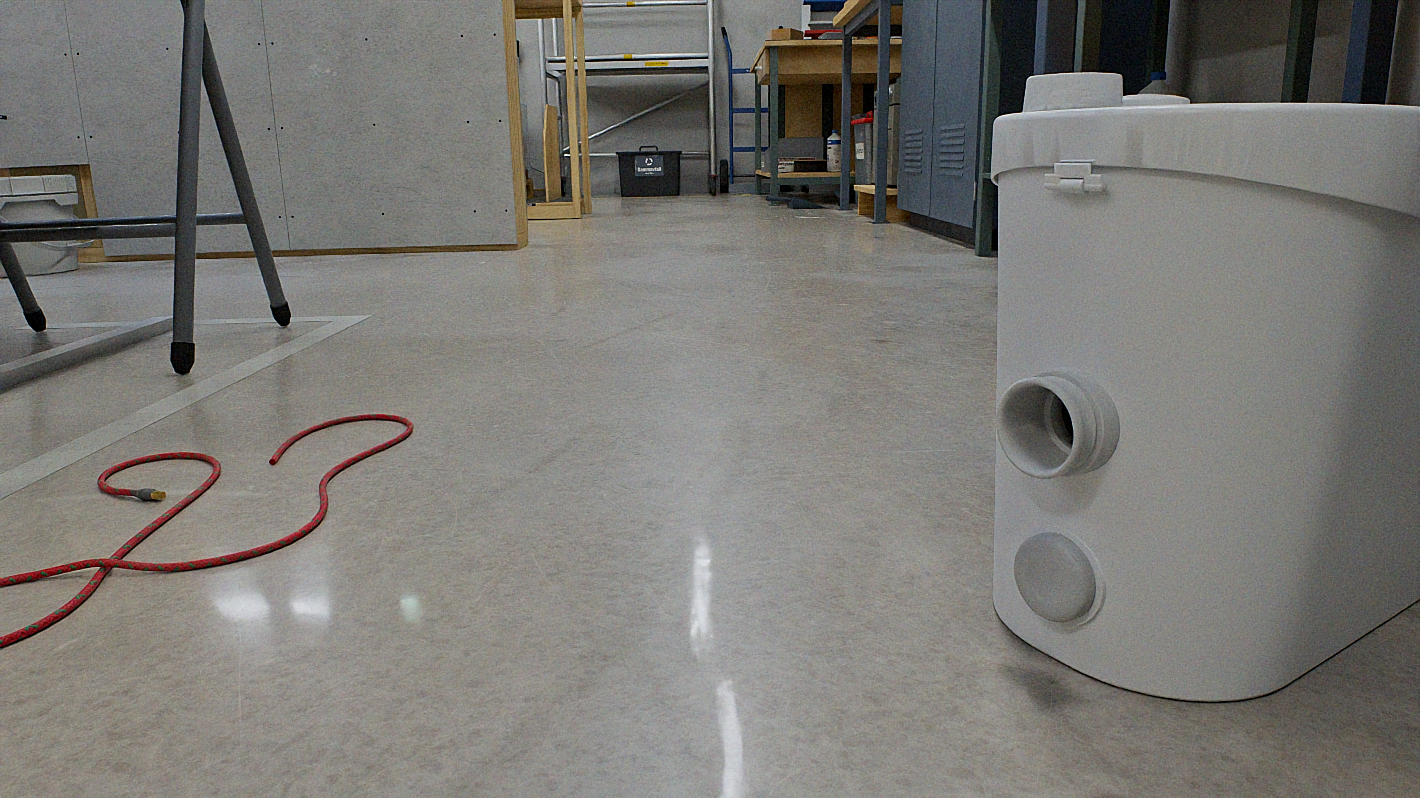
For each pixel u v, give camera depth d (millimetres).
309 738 416
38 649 493
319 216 2683
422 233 2698
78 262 2569
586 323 1474
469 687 457
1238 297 368
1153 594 419
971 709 430
